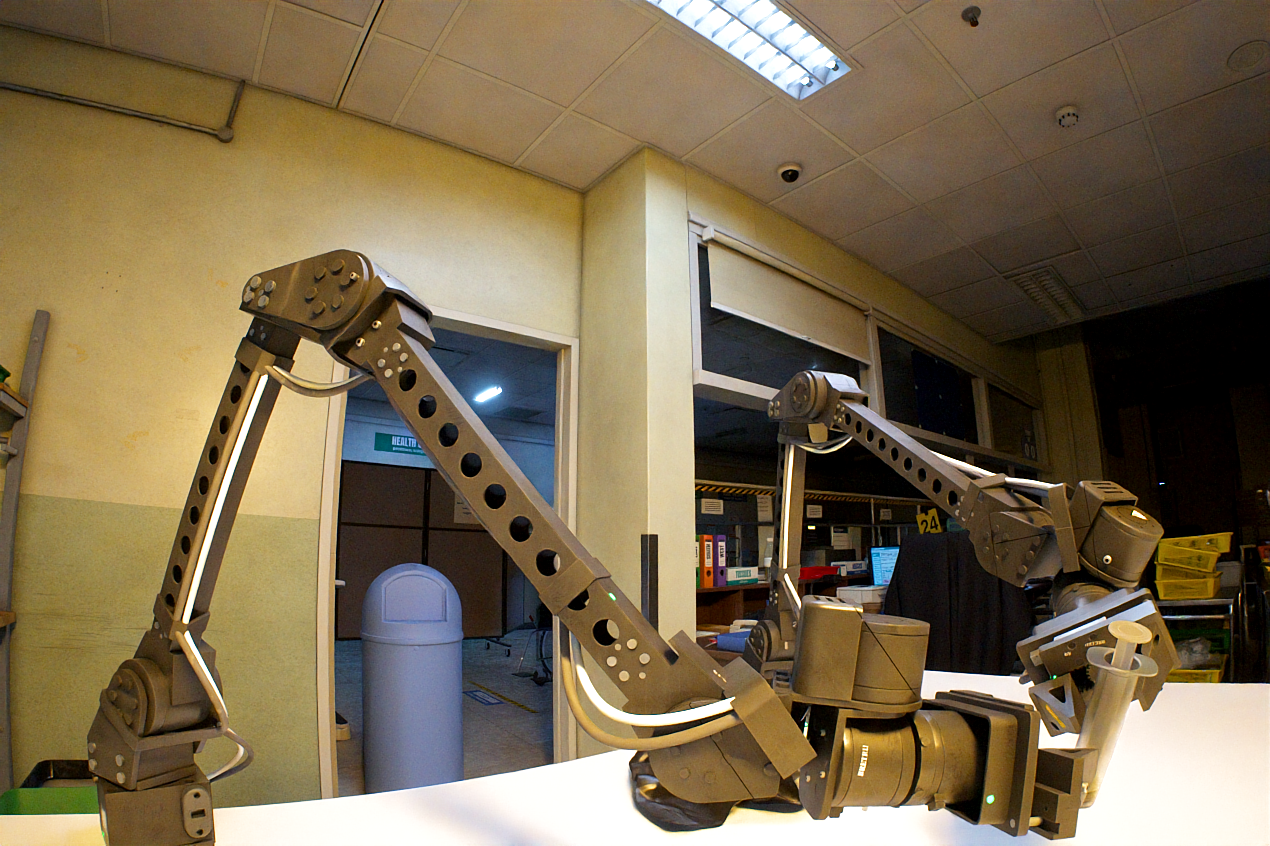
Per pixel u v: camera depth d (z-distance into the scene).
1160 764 0.538
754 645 0.926
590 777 0.713
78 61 1.537
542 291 2.704
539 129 2.432
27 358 1.384
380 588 2.442
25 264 1.426
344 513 5.580
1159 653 0.301
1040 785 0.268
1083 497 0.410
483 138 2.473
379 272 0.420
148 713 0.393
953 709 0.318
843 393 0.785
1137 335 5.964
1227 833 0.358
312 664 1.867
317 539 1.957
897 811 0.559
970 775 0.282
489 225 2.579
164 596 0.426
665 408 2.377
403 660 2.339
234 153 1.911
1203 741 0.568
